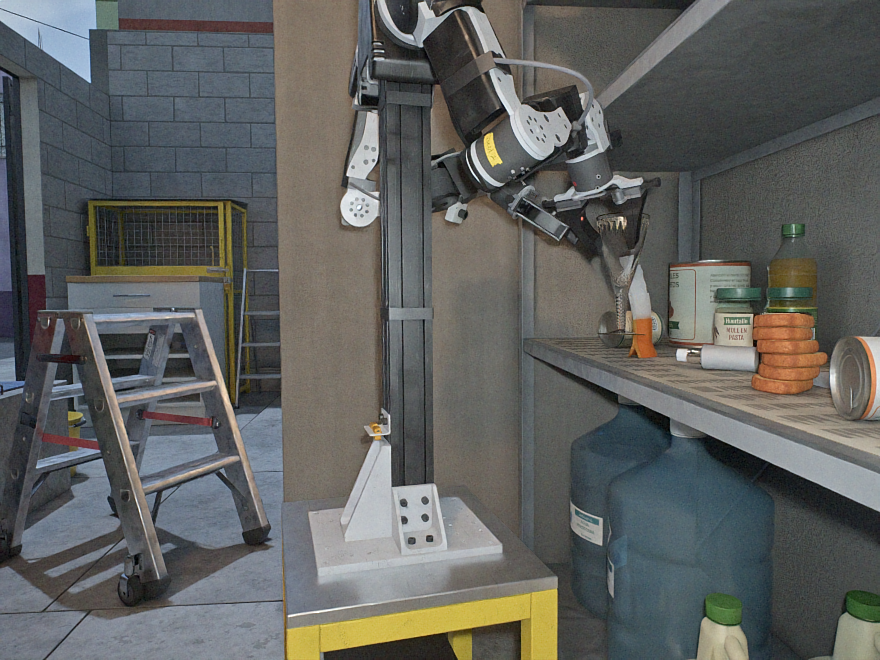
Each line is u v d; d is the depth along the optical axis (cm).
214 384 200.0
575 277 156.8
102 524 217.2
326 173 150.5
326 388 153.2
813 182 111.4
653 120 107.2
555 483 159.2
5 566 184.2
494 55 62.7
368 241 152.2
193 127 492.3
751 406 61.2
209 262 498.6
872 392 51.1
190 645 142.1
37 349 177.8
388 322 82.5
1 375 622.7
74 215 430.5
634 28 154.8
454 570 75.2
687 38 66.1
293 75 148.7
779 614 122.8
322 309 152.1
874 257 97.5
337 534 84.2
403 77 77.2
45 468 192.4
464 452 156.8
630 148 128.3
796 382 68.0
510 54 152.6
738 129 113.7
